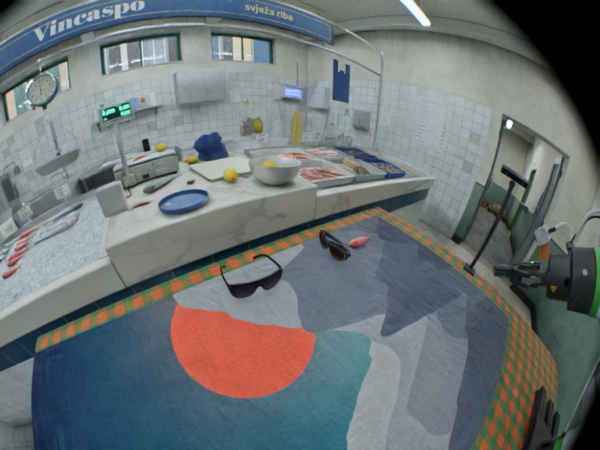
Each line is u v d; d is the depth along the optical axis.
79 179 1.958
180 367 0.375
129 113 0.619
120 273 0.528
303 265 0.594
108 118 0.580
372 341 0.398
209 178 0.772
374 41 1.399
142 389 0.333
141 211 0.611
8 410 0.451
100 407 0.289
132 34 1.204
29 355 0.463
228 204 0.595
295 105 3.312
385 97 1.985
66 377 0.321
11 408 0.466
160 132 2.594
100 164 2.051
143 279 0.584
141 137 2.485
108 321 0.454
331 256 0.621
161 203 0.615
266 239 0.797
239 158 1.055
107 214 0.602
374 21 1.010
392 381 0.322
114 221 0.578
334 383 0.340
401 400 0.288
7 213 1.440
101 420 0.269
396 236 0.712
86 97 1.568
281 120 3.433
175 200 0.639
